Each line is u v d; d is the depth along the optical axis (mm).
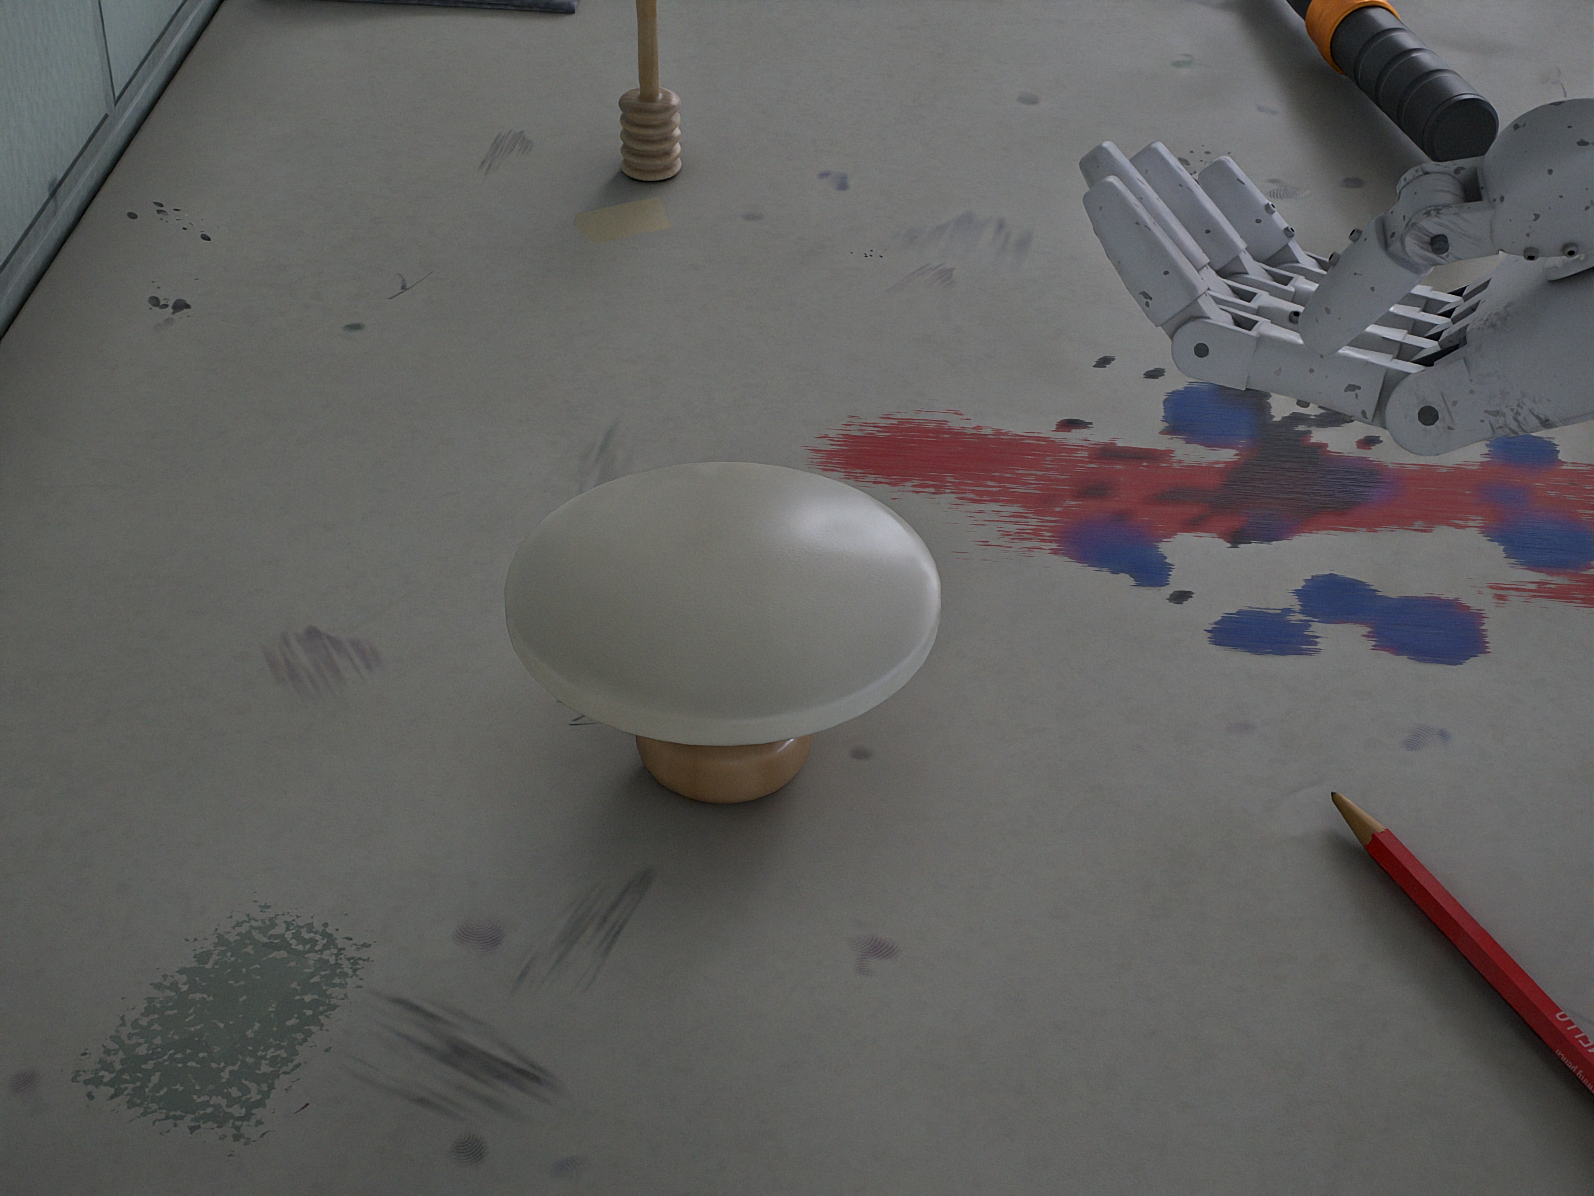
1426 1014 564
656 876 596
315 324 790
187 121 897
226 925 581
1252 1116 540
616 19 968
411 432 743
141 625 669
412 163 875
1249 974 573
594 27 963
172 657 659
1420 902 586
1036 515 713
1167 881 597
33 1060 549
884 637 577
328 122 898
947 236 839
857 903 590
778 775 610
